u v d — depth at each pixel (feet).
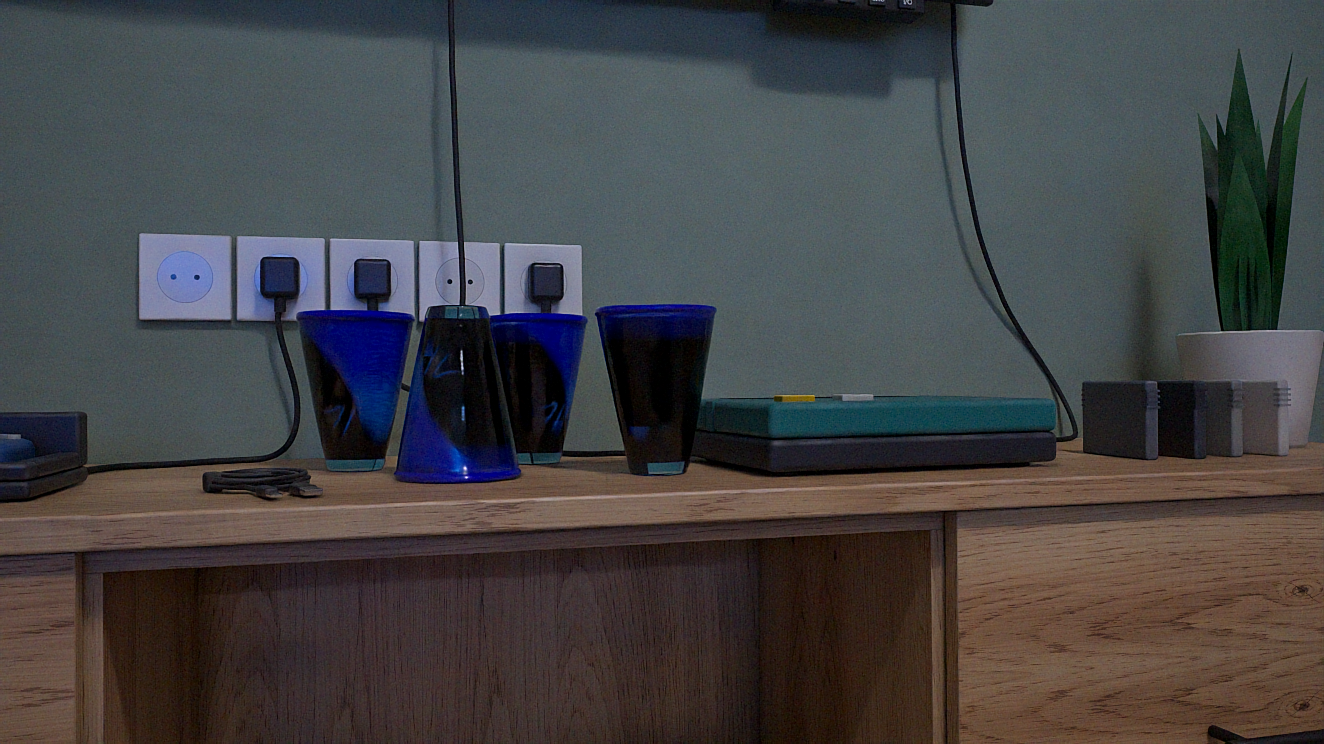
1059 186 4.216
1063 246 4.218
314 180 3.448
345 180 3.474
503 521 2.218
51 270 3.237
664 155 3.771
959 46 4.099
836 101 3.956
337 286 3.430
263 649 3.324
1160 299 4.341
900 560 2.758
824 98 3.942
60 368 3.241
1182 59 4.383
